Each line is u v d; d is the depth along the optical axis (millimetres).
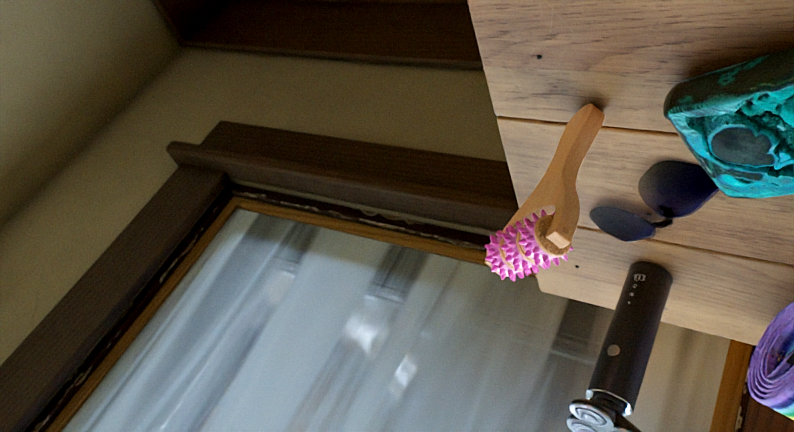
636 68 481
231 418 911
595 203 610
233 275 1085
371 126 1183
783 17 412
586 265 689
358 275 1004
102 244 1191
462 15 1288
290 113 1283
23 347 1053
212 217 1173
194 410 938
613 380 576
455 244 978
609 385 574
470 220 949
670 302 672
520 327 867
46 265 1198
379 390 871
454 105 1151
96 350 1044
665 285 628
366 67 1306
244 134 1255
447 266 966
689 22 438
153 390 984
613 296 710
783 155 432
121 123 1438
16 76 1292
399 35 1310
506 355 848
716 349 779
